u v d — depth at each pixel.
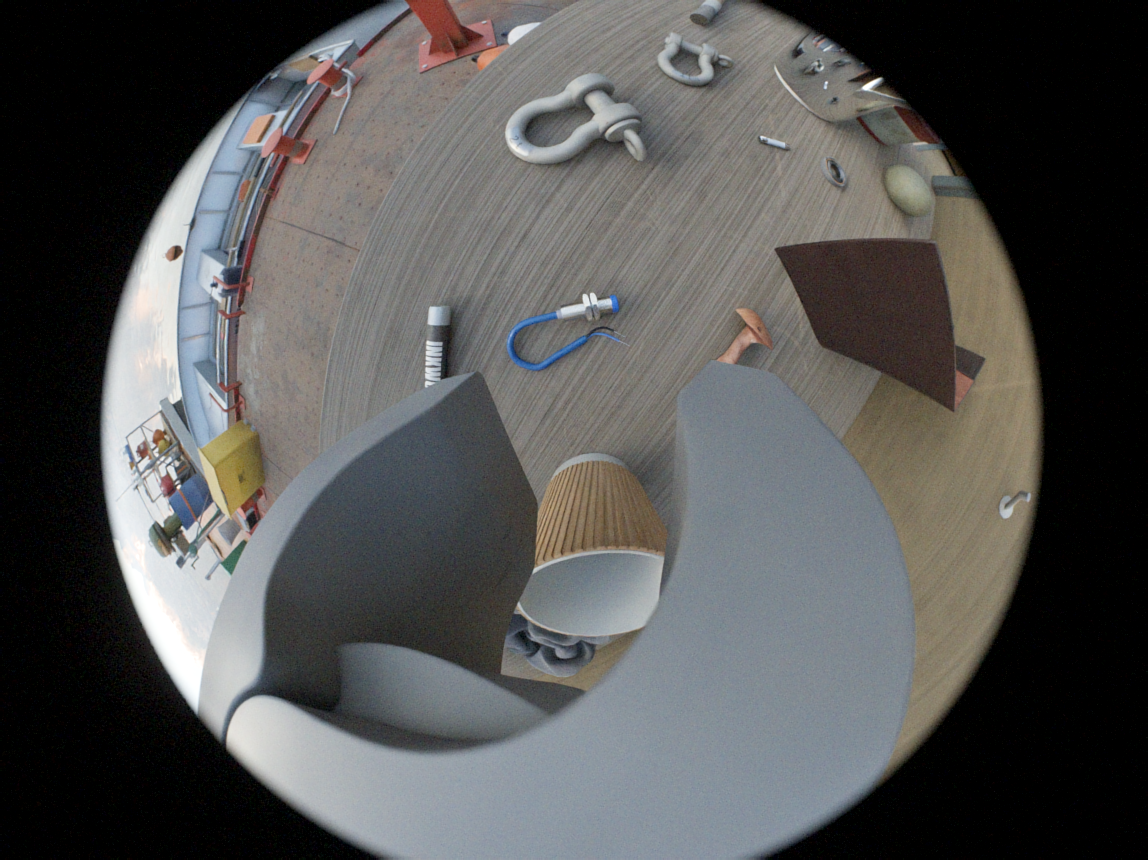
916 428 0.136
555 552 0.131
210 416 1.350
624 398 0.211
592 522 0.143
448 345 0.192
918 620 0.066
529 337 0.191
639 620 0.169
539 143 0.127
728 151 0.120
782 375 0.200
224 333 1.038
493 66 0.084
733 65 0.062
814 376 0.198
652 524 0.151
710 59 0.063
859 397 0.205
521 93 0.102
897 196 0.078
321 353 0.955
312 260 0.757
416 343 0.190
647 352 0.196
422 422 0.051
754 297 0.173
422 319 0.183
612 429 0.222
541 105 0.101
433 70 0.386
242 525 1.670
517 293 0.178
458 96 0.098
